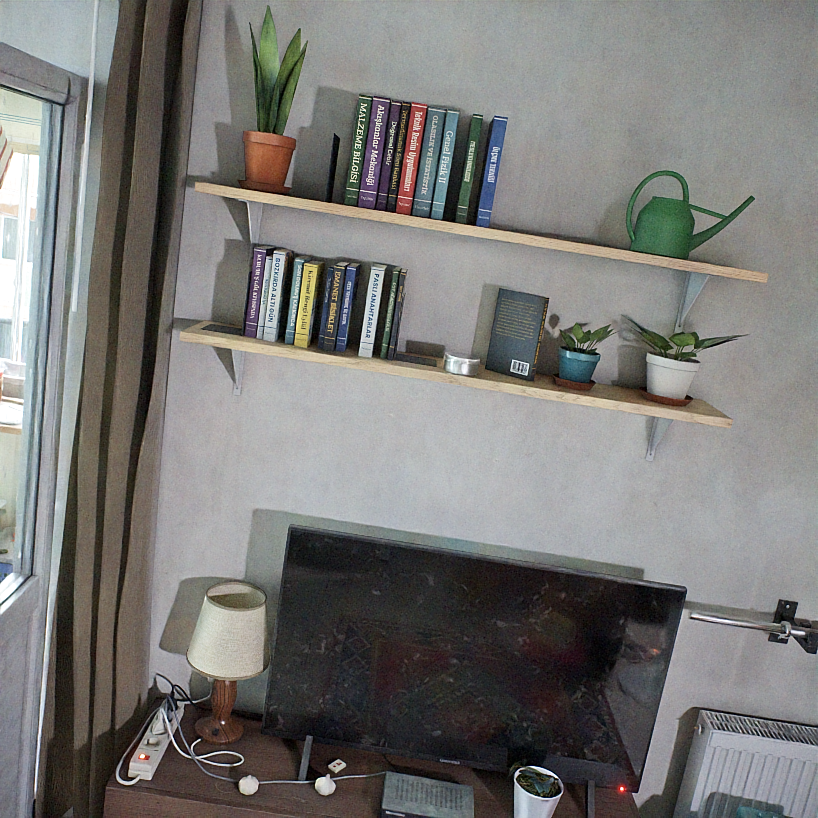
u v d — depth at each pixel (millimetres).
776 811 2246
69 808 2448
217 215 2091
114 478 2038
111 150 1890
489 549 2250
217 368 2170
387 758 2242
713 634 2282
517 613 2084
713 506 2208
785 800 2234
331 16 1989
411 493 2224
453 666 2118
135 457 2091
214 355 2163
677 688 2317
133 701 2253
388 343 1991
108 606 2126
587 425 2174
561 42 1987
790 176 2034
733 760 2220
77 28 2011
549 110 2019
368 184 1870
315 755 2216
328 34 1998
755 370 2132
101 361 2003
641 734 2142
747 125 2013
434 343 2141
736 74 1990
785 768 2220
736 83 1995
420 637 2104
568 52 1991
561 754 2160
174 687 2360
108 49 2018
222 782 2060
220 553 2274
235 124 2045
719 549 2232
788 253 2071
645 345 2127
